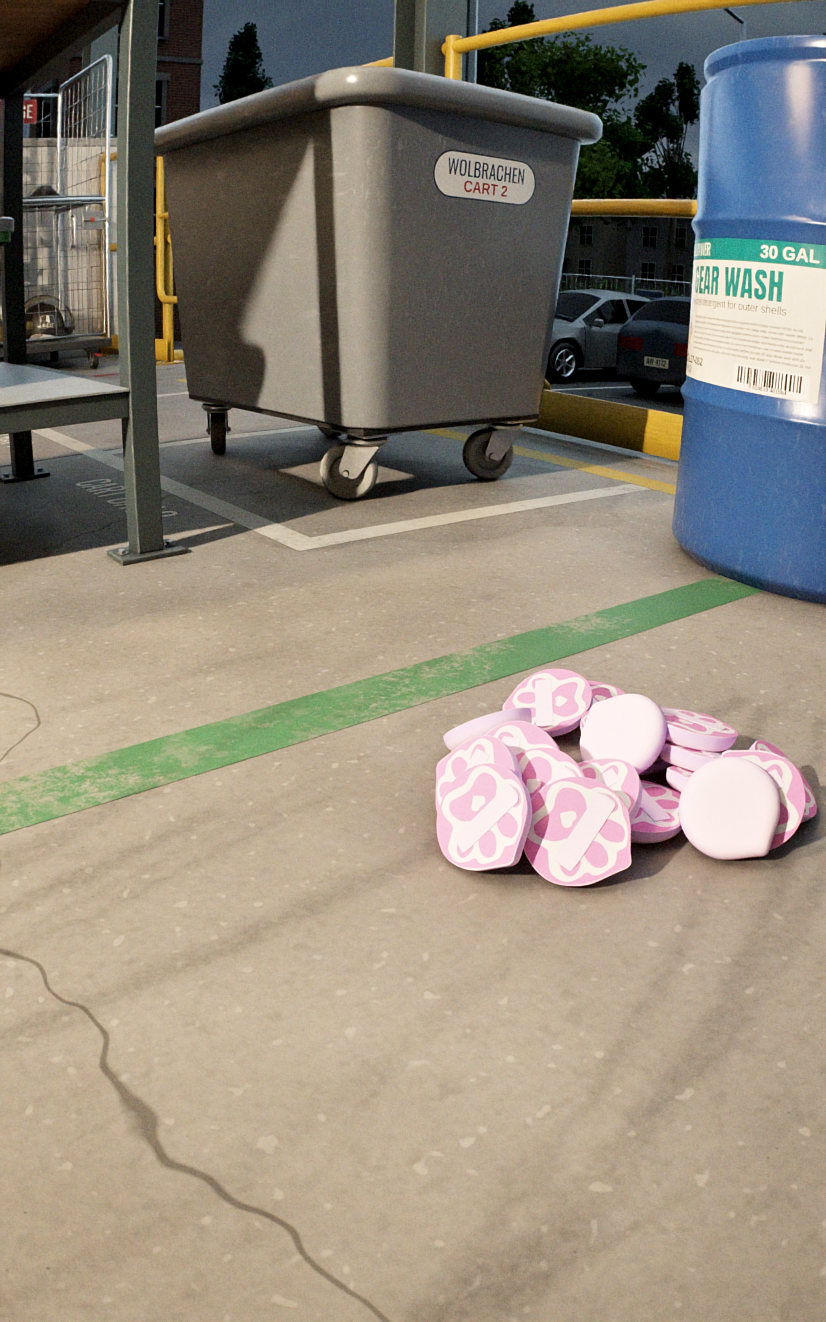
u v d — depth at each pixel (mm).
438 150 1333
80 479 1749
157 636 1002
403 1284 334
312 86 1244
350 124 1260
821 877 611
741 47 992
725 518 1210
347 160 1291
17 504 1564
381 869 624
